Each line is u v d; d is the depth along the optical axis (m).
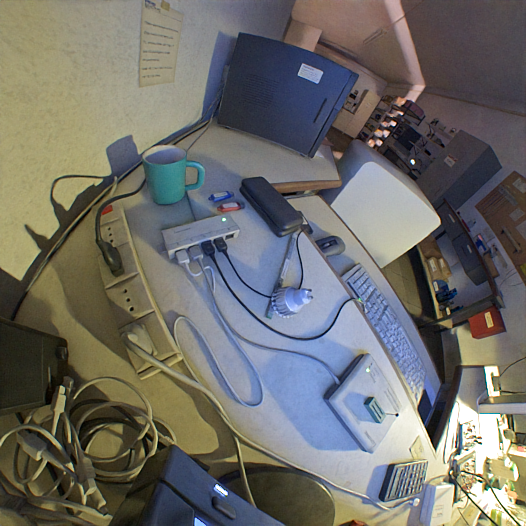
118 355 0.173
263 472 0.133
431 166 1.614
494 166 0.808
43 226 0.181
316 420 0.196
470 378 0.317
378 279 0.521
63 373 0.118
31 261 0.168
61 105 0.113
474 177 1.052
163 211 0.305
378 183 0.598
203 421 0.165
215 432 0.161
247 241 0.324
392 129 2.559
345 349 0.268
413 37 0.781
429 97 1.782
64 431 0.082
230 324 0.241
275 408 0.195
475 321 0.823
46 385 0.084
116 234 0.218
